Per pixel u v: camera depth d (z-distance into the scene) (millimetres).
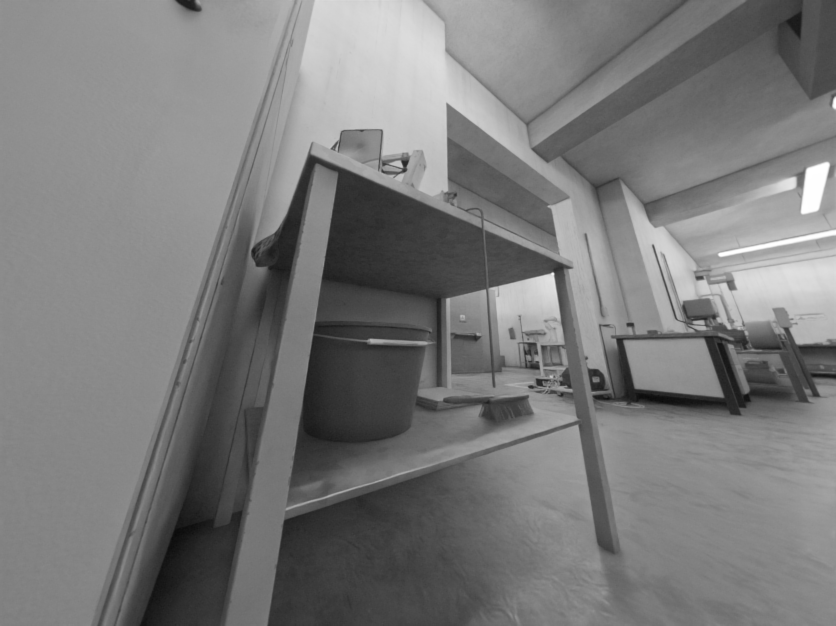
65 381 127
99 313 139
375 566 439
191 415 256
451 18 1814
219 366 529
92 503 123
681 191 3658
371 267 701
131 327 145
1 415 115
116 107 166
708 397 1747
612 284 2985
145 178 165
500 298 7951
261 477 208
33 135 142
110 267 146
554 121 2373
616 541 487
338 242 543
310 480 278
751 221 4440
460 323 4767
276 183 823
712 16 1573
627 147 2910
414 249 572
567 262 662
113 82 168
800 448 1055
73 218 143
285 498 214
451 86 1924
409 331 455
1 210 129
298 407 236
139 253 155
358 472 298
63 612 112
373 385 411
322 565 439
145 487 147
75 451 124
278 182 828
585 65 2093
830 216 4239
